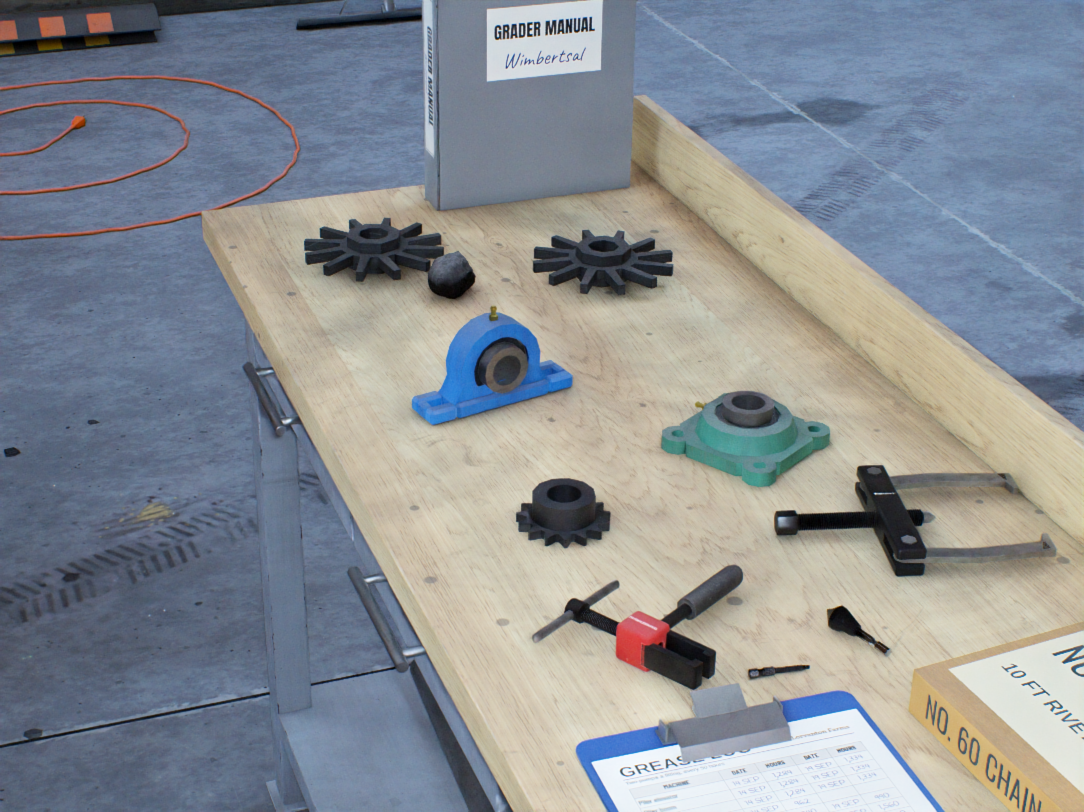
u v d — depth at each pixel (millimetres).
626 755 1384
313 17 6144
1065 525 1680
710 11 6437
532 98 2325
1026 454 1722
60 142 5185
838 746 1397
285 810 2691
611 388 1922
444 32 2245
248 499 3477
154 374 3928
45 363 3967
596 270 2128
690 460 1790
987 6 6554
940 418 1859
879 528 1657
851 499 1729
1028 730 1357
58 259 4460
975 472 1777
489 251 2236
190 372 3938
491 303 2103
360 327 2043
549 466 1776
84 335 4091
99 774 2763
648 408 1884
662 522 1688
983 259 4536
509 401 1882
